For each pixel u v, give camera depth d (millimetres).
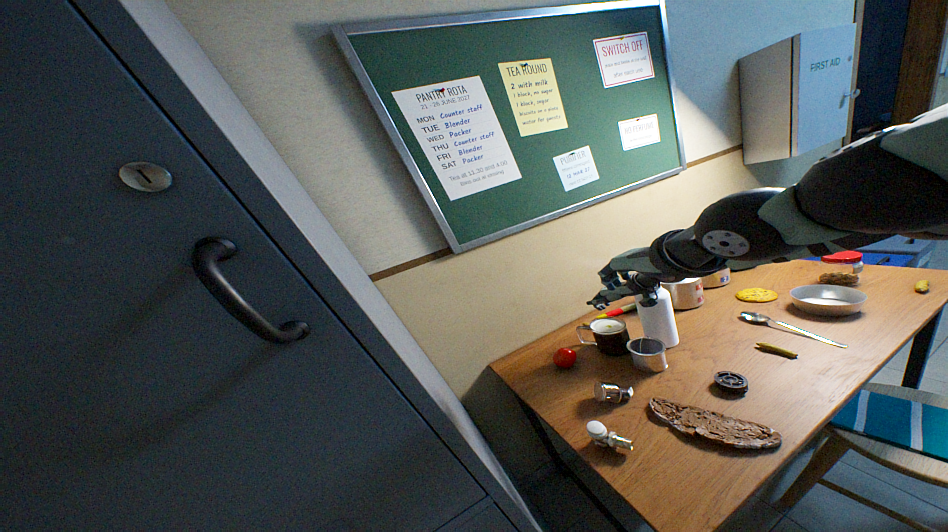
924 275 698
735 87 1006
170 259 179
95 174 158
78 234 161
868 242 343
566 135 763
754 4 948
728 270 883
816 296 727
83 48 146
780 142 1008
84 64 147
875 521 750
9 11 135
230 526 232
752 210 190
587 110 770
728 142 1062
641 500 424
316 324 222
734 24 933
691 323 772
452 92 623
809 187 155
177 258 180
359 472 267
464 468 320
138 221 169
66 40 143
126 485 197
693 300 815
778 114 973
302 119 544
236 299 161
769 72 935
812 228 169
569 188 805
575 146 782
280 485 240
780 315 706
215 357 200
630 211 945
